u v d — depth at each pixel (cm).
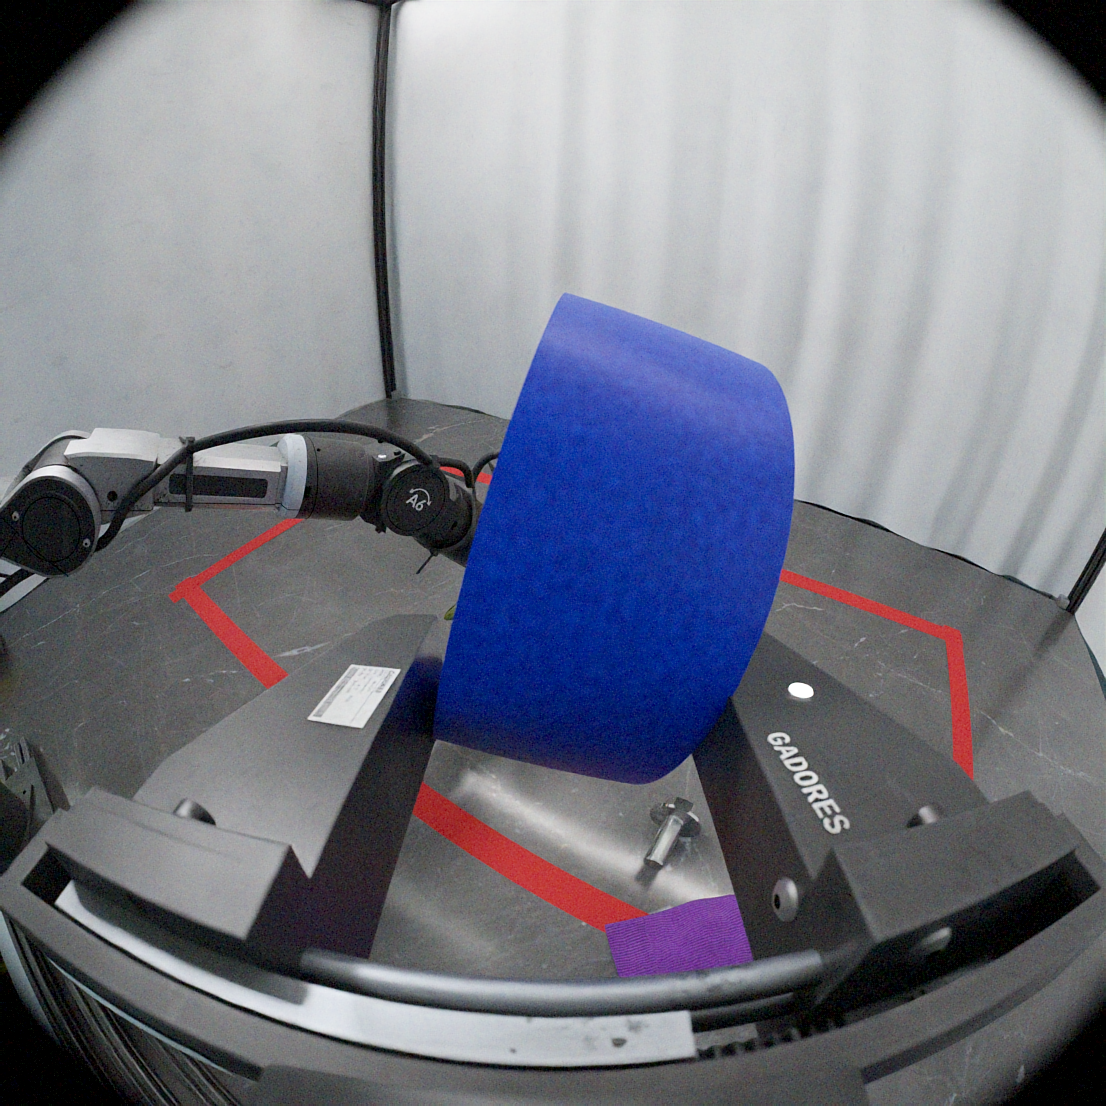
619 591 7.5
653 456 7.5
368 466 33.0
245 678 42.7
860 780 5.8
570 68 54.8
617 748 8.8
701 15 41.3
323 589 54.6
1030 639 49.5
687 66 47.8
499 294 85.2
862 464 68.8
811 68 40.1
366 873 5.9
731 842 7.1
